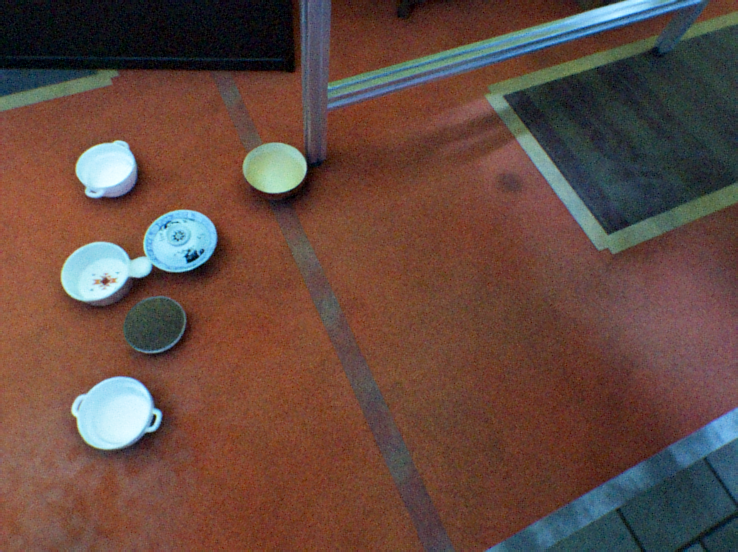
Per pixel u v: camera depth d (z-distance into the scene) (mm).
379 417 950
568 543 874
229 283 1055
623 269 1139
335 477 898
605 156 1290
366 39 1431
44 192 1125
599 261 1145
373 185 1198
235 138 1233
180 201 1139
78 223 1095
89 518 842
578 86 1402
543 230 1173
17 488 854
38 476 865
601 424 975
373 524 867
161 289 1038
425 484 903
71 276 1005
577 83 1407
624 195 1236
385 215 1161
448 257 1122
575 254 1149
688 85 1436
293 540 848
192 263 1009
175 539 837
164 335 945
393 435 937
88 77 1289
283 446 915
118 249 1015
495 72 1406
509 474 921
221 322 1015
